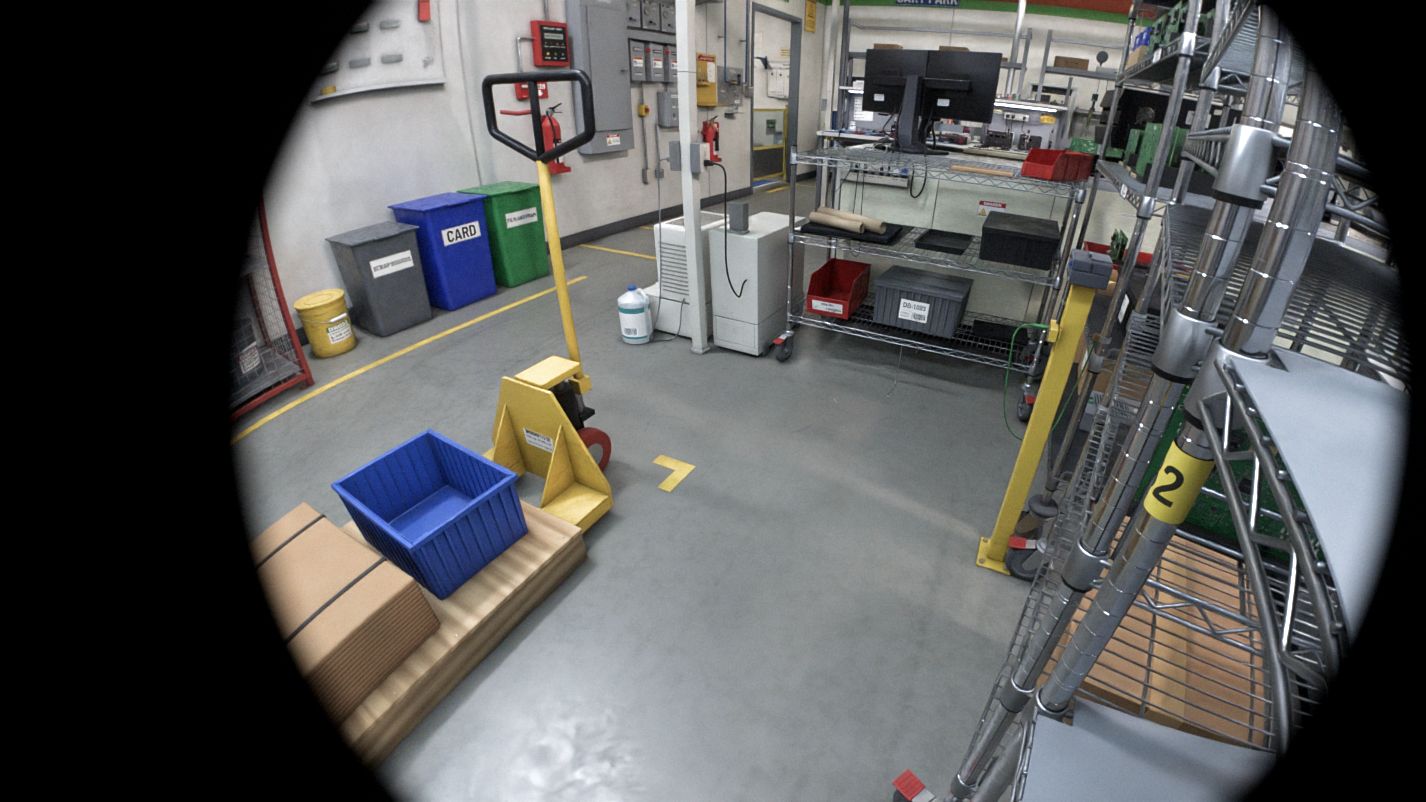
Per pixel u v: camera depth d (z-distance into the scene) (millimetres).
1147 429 379
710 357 2534
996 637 1278
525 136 3423
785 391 2289
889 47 4759
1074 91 5868
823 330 2905
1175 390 357
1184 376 346
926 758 1013
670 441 1920
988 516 1668
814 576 1421
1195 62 1158
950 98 2379
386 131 2541
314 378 2133
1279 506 158
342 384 2107
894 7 6770
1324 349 317
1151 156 1287
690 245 2296
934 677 1178
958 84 2290
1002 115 4547
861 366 2545
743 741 1026
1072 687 401
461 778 882
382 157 2568
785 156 7523
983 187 2396
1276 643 136
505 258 3129
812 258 4155
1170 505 299
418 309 2671
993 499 1742
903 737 1051
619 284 3373
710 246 2355
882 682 1162
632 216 4676
